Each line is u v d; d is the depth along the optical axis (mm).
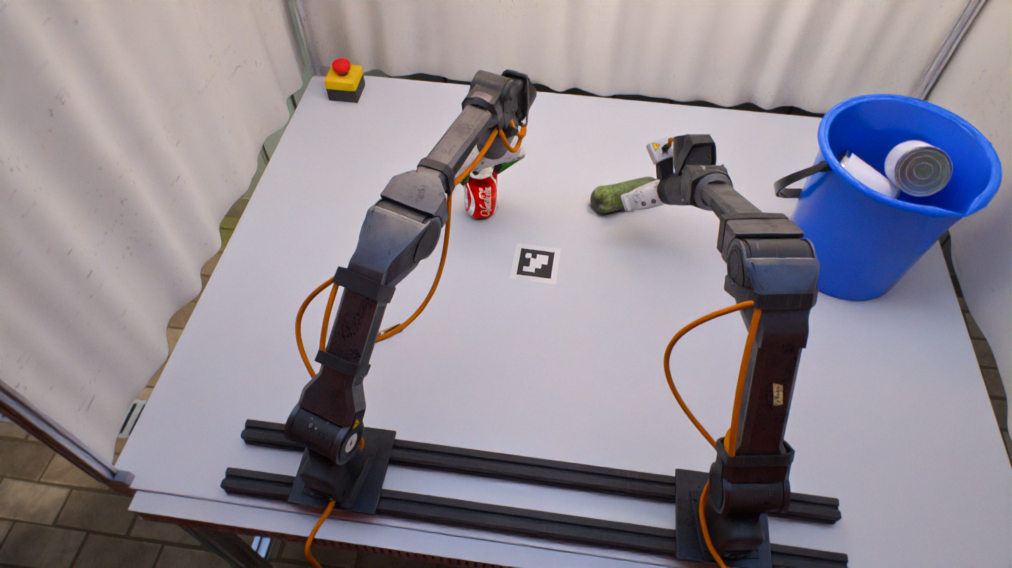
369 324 820
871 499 978
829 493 983
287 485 959
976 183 1046
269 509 970
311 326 1150
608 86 1506
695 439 1032
